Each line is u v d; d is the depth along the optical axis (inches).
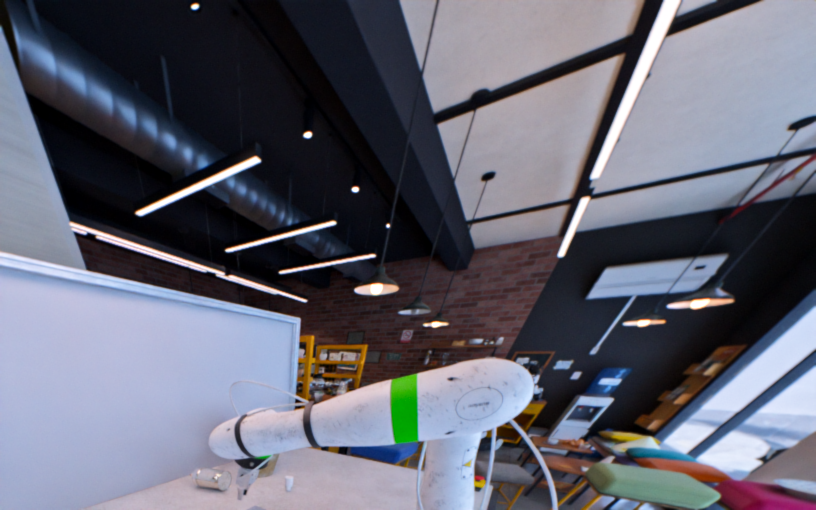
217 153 68.52
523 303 138.99
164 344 39.51
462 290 148.51
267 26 48.66
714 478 74.86
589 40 49.76
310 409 17.69
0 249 44.83
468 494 23.49
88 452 38.48
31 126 41.97
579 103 61.56
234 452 21.71
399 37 47.82
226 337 46.65
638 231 110.93
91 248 138.90
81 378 33.91
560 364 143.56
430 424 14.48
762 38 48.93
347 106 54.27
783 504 44.78
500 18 46.88
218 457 58.62
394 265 158.34
